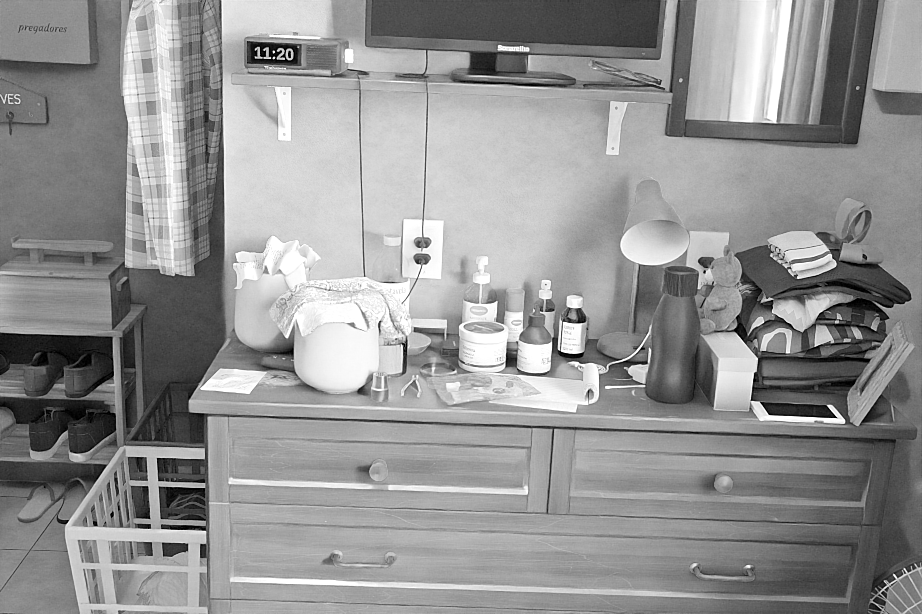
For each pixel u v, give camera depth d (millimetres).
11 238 3318
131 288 3364
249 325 2086
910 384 2366
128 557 2936
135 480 3026
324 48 2017
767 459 1945
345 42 2069
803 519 1970
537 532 1973
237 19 2144
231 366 2045
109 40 3162
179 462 3523
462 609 2013
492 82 2046
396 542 1977
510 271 2288
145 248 2477
